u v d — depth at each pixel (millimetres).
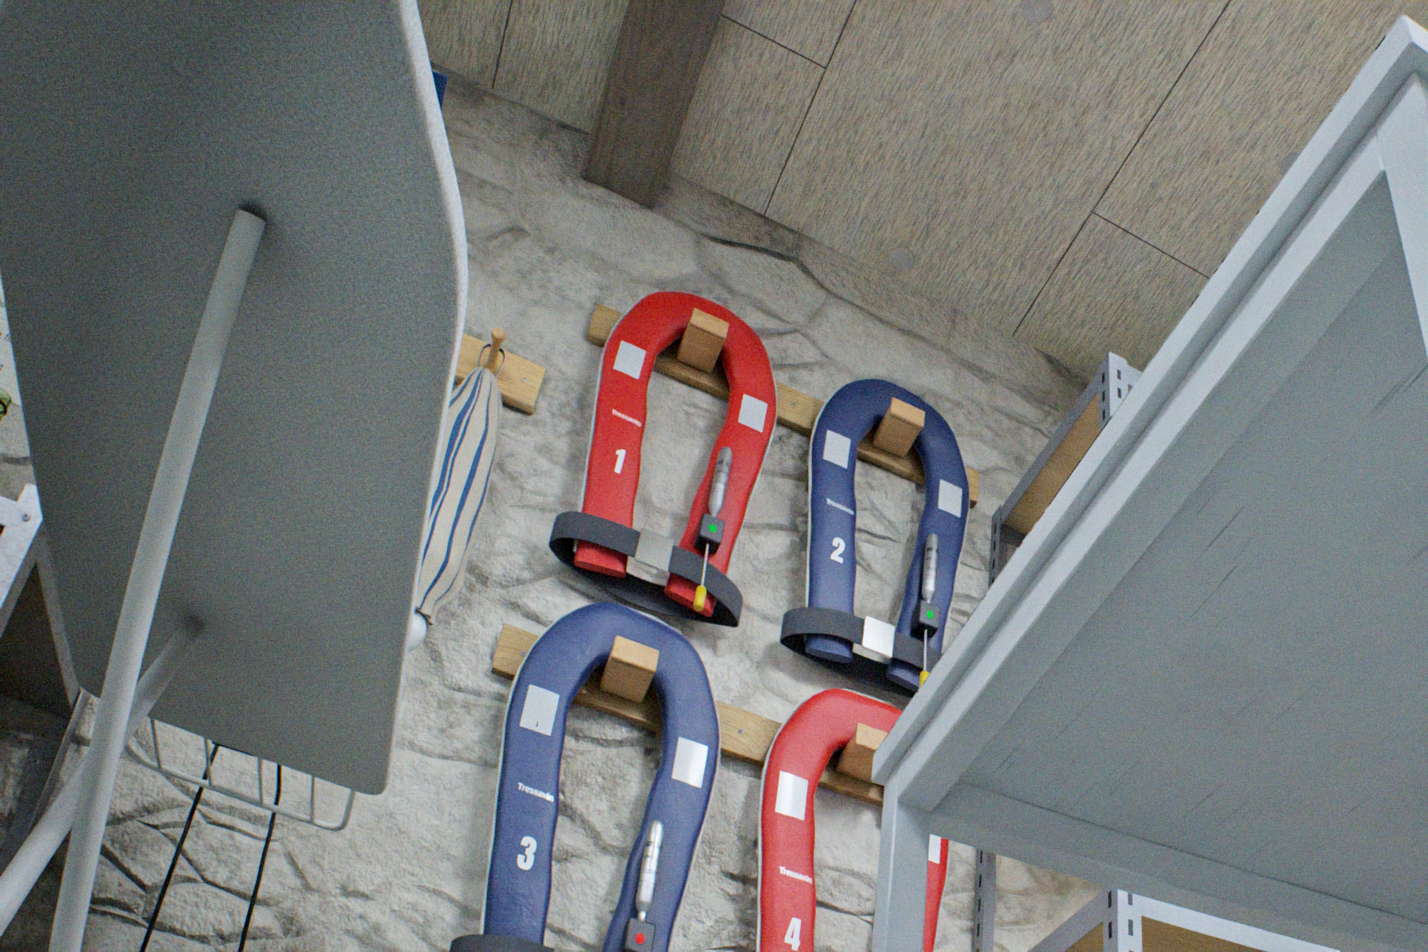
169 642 1041
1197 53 2250
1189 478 778
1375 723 1047
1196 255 2595
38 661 1293
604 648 1821
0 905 704
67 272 779
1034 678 935
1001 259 2604
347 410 893
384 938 1526
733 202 2482
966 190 2477
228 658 1137
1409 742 1069
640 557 1910
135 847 1388
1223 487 836
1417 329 734
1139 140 2391
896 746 1076
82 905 713
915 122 2360
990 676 936
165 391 871
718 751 1856
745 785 1928
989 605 948
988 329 2727
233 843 1463
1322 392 772
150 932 1262
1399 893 1285
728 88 2293
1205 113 2344
